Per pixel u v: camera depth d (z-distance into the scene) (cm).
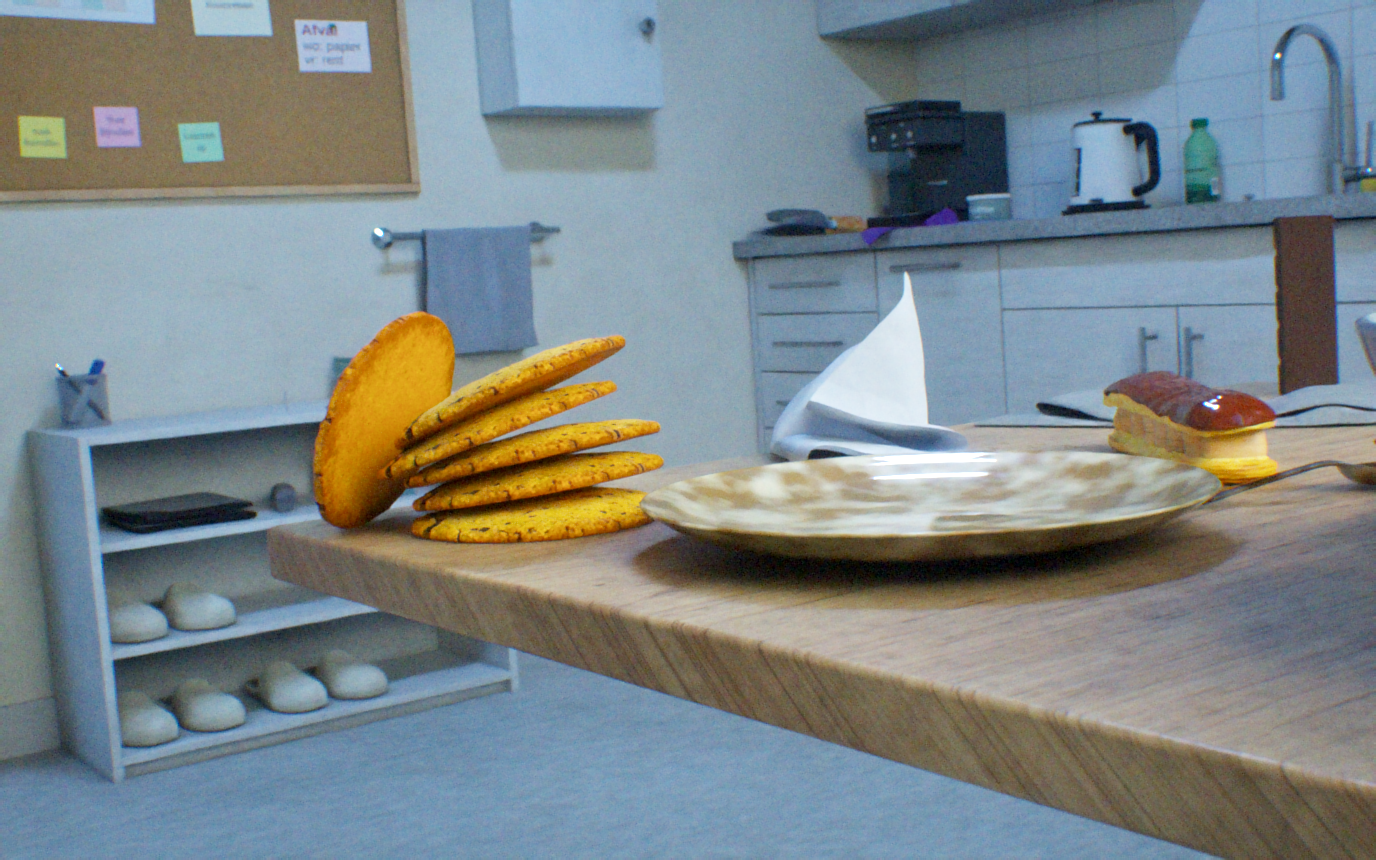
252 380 306.3
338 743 278.8
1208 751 31.9
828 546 48.8
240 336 304.6
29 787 263.9
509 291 329.4
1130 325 290.0
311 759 270.2
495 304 326.4
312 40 309.4
